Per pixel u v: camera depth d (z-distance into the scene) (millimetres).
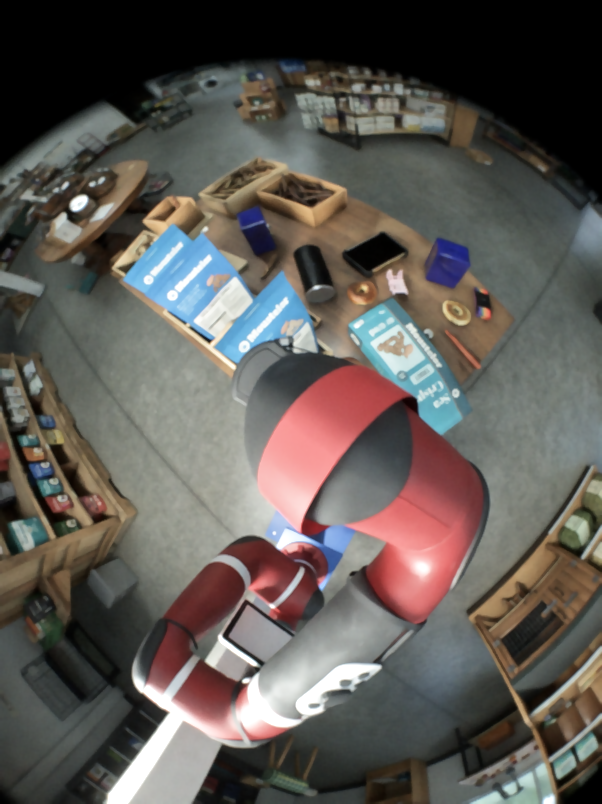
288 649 240
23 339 2090
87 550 1671
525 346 1147
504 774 766
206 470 1730
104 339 1768
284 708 213
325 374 112
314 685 201
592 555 801
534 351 1132
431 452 131
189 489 1779
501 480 1345
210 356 886
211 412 1663
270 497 131
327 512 129
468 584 1482
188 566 1886
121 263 800
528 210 694
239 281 563
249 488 1687
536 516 1305
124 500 1873
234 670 848
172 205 449
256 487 1677
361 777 2089
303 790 1454
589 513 941
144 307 1650
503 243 971
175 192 1401
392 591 189
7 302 1620
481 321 664
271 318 456
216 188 633
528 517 1323
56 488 1458
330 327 790
